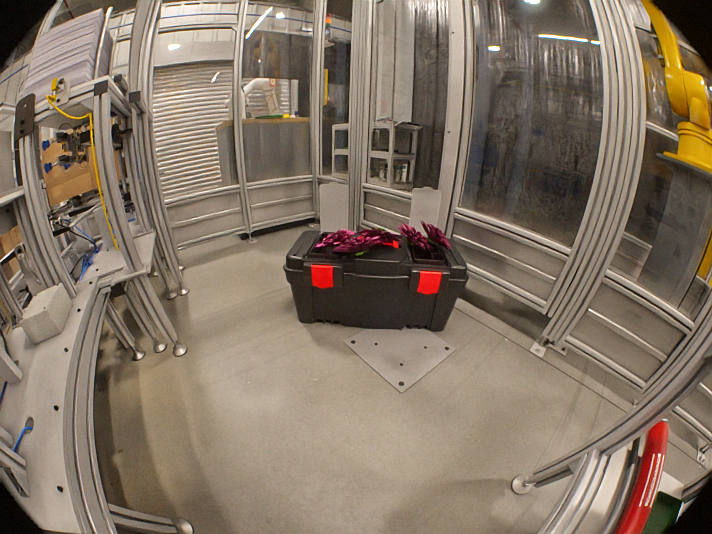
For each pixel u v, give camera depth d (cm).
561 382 61.7
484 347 80.0
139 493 26.2
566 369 66.1
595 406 49.3
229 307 96.6
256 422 54.4
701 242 33.9
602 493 11.6
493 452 45.6
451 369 72.2
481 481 38.9
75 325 32.0
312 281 75.9
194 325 85.0
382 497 38.3
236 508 32.1
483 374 69.4
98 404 44.3
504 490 35.2
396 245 82.5
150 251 65.0
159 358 68.0
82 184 76.6
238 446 47.2
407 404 61.7
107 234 66.9
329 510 35.1
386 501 37.3
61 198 69.1
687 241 40.5
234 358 73.3
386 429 54.9
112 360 61.6
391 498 37.9
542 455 41.0
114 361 61.5
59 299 31.3
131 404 49.3
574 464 21.6
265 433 51.8
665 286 55.9
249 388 63.9
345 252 76.0
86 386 26.1
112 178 38.1
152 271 120.1
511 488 35.1
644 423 13.3
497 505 31.9
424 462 45.9
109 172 36.8
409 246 84.9
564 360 70.0
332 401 62.4
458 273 72.2
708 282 45.3
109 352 64.4
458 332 87.4
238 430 51.3
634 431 14.5
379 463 46.3
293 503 35.9
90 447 17.0
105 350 64.6
